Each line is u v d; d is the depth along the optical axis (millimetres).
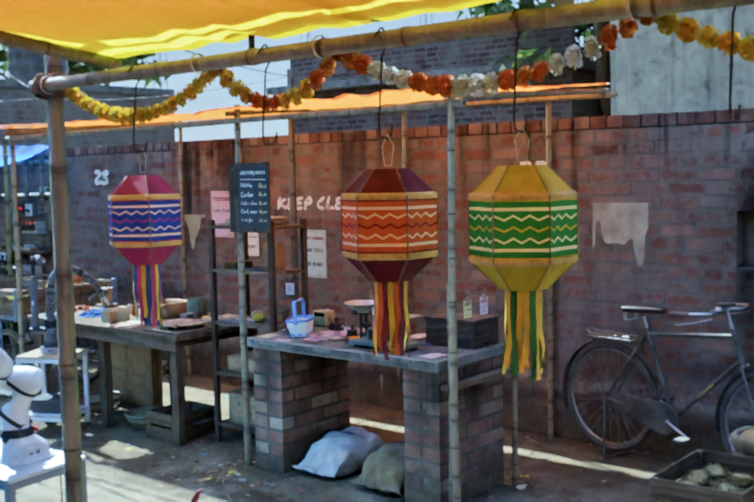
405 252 1956
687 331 6222
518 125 6909
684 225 6185
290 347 5994
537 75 1833
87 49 2622
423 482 5451
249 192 6097
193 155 9153
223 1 2026
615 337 6315
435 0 1908
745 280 5960
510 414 7119
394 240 1959
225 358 9066
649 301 6373
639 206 6369
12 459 3896
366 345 5741
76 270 7261
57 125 2833
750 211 6042
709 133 6041
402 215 1951
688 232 6172
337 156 8014
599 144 6521
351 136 7901
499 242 1764
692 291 6183
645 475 5942
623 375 6530
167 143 9381
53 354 7197
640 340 6144
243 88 2342
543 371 6923
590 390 6697
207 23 2260
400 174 1989
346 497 5670
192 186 9193
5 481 3711
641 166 6343
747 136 5894
